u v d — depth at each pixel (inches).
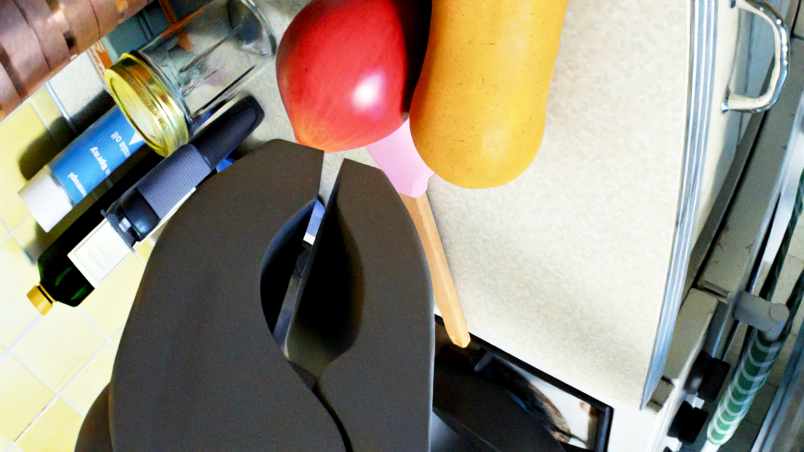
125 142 22.69
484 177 9.44
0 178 21.71
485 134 8.84
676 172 9.18
